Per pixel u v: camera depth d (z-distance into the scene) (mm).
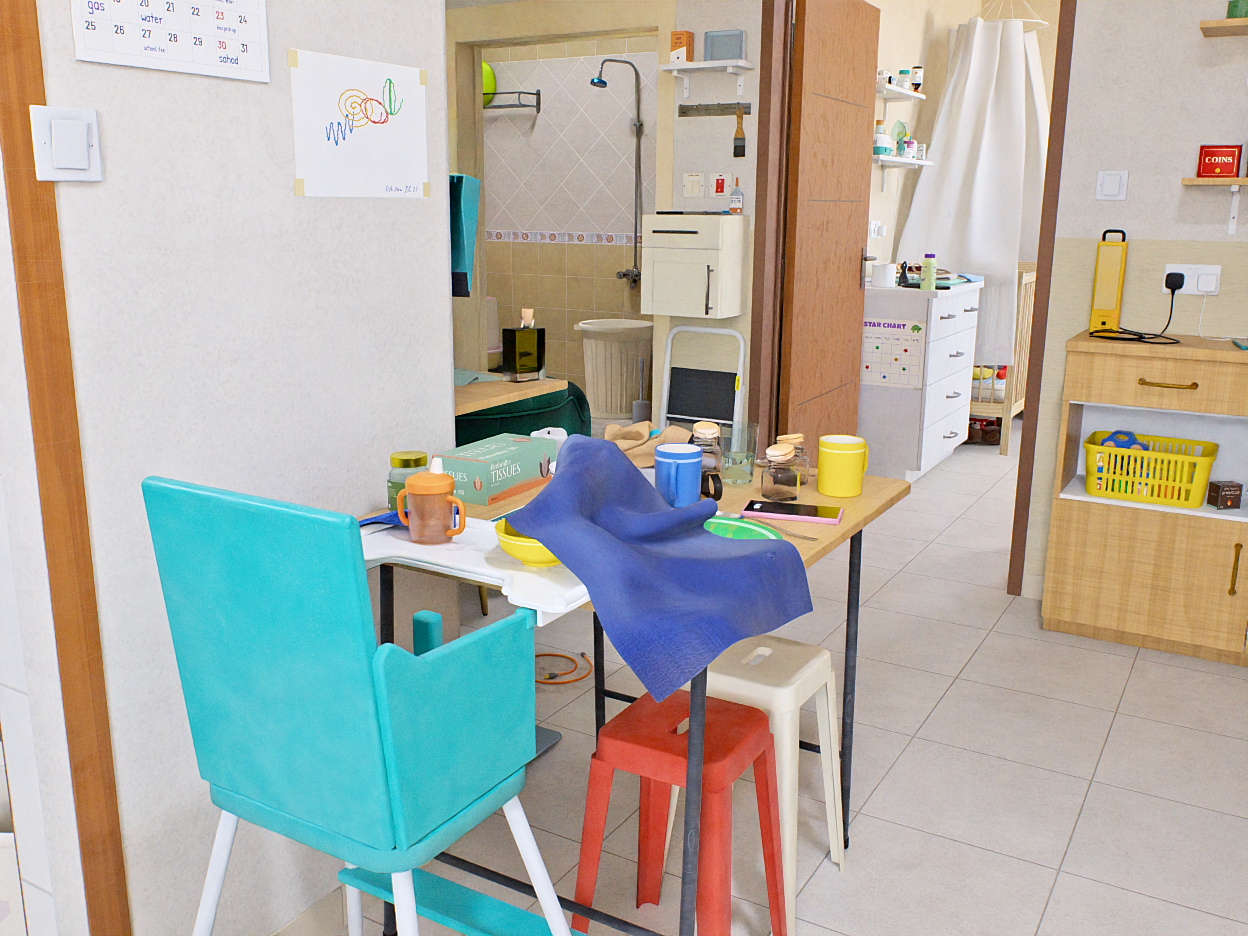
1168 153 3178
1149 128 3191
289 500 1725
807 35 3831
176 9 1443
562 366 7218
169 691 1573
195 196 1510
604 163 6778
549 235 7079
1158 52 3143
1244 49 3037
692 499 1874
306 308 1707
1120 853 2189
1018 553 3606
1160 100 3163
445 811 1237
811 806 2354
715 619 1373
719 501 1918
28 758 1499
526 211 7134
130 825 1544
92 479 1428
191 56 1470
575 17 4062
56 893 1530
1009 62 5646
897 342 4916
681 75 3822
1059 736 2673
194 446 1559
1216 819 2313
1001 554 4068
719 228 3680
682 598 1441
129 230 1430
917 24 5696
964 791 2419
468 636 1246
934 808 2350
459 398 2201
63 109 1324
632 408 6545
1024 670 3052
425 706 1183
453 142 4447
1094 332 3105
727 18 3774
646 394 6667
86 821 1475
